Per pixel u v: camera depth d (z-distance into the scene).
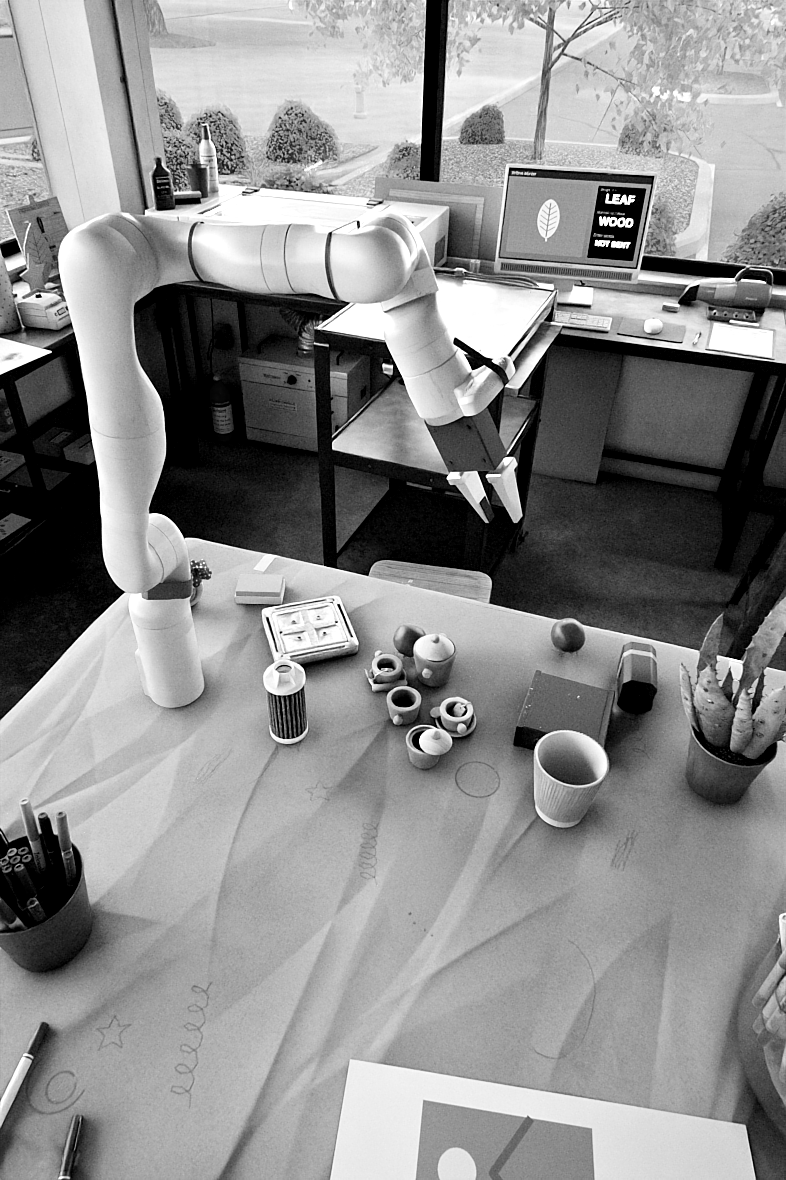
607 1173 0.802
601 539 3.304
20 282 3.188
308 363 3.599
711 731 1.105
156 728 1.265
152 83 3.454
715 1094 0.861
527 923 1.013
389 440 2.547
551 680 1.297
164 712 1.292
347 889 1.047
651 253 5.618
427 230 3.035
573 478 3.683
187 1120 0.835
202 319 3.994
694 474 3.606
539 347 2.414
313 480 3.655
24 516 2.875
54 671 1.384
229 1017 0.918
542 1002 0.936
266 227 0.804
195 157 7.997
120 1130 0.827
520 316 2.369
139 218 0.874
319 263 0.783
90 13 3.029
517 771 1.206
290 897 1.037
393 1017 0.920
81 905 0.937
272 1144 0.819
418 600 1.532
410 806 1.153
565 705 1.253
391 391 2.844
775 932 1.009
